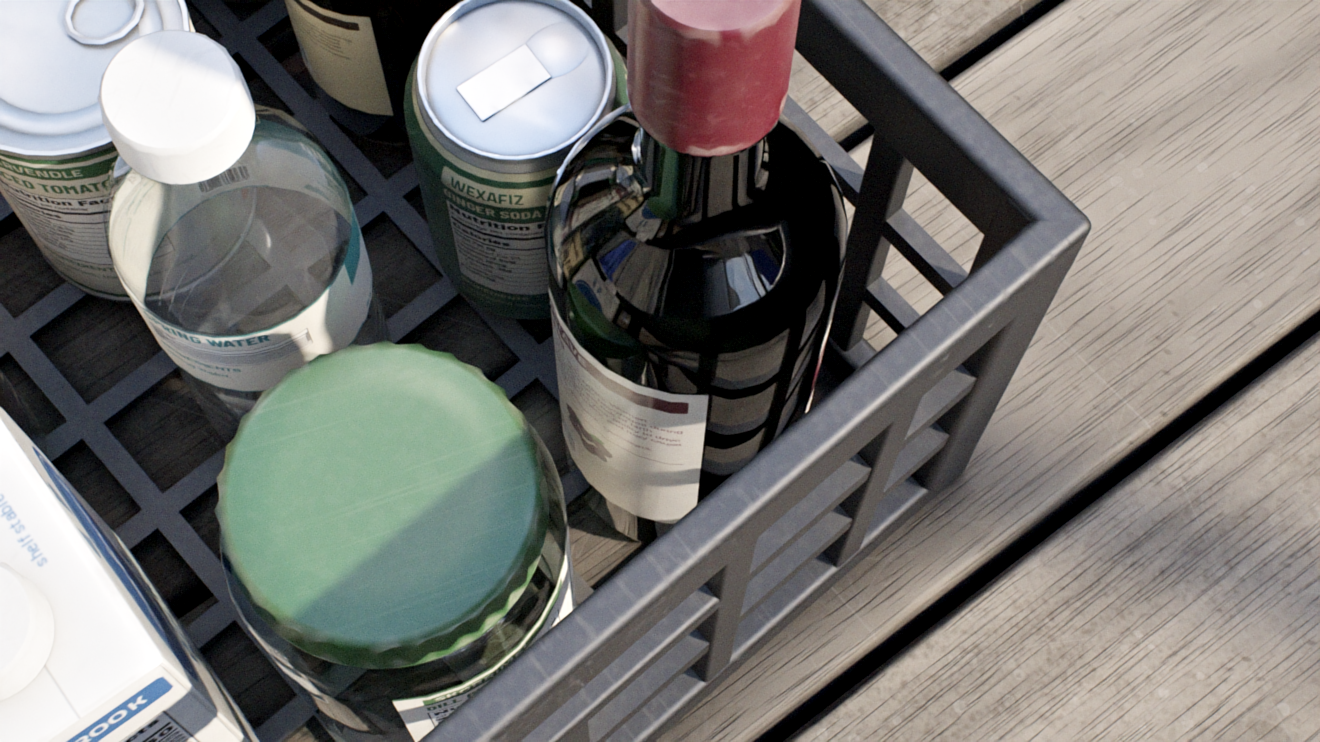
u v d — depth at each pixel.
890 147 0.529
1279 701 0.651
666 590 0.456
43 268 0.695
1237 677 0.653
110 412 0.671
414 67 0.591
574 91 0.580
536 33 0.586
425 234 0.694
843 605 0.659
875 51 0.501
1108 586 0.662
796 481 0.466
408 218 0.695
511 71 0.580
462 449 0.511
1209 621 0.659
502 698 0.446
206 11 0.721
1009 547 0.683
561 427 0.678
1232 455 0.678
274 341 0.554
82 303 0.688
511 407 0.516
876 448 0.527
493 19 0.587
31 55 0.592
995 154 0.491
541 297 0.652
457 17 0.588
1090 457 0.677
